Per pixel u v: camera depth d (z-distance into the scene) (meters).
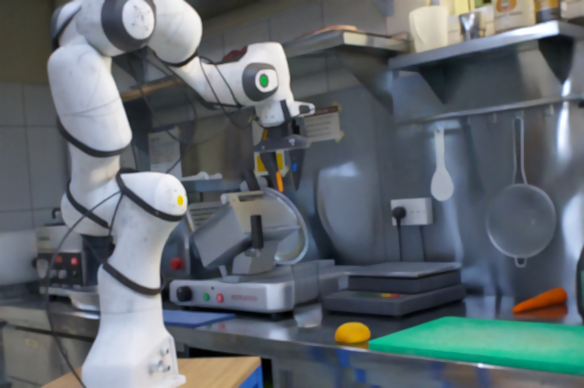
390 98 2.220
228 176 2.788
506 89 1.964
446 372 1.341
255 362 1.481
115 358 1.267
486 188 2.023
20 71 3.536
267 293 1.942
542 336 1.404
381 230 2.288
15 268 3.019
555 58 1.836
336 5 2.377
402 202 2.183
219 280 2.135
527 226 1.901
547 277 1.914
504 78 1.966
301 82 2.506
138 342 1.298
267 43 1.646
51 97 3.639
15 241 3.034
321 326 1.767
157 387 1.297
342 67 2.366
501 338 1.415
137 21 1.251
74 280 2.600
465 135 2.060
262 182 2.425
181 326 1.924
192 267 2.479
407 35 2.180
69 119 1.270
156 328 1.346
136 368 1.259
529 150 1.928
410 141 2.192
